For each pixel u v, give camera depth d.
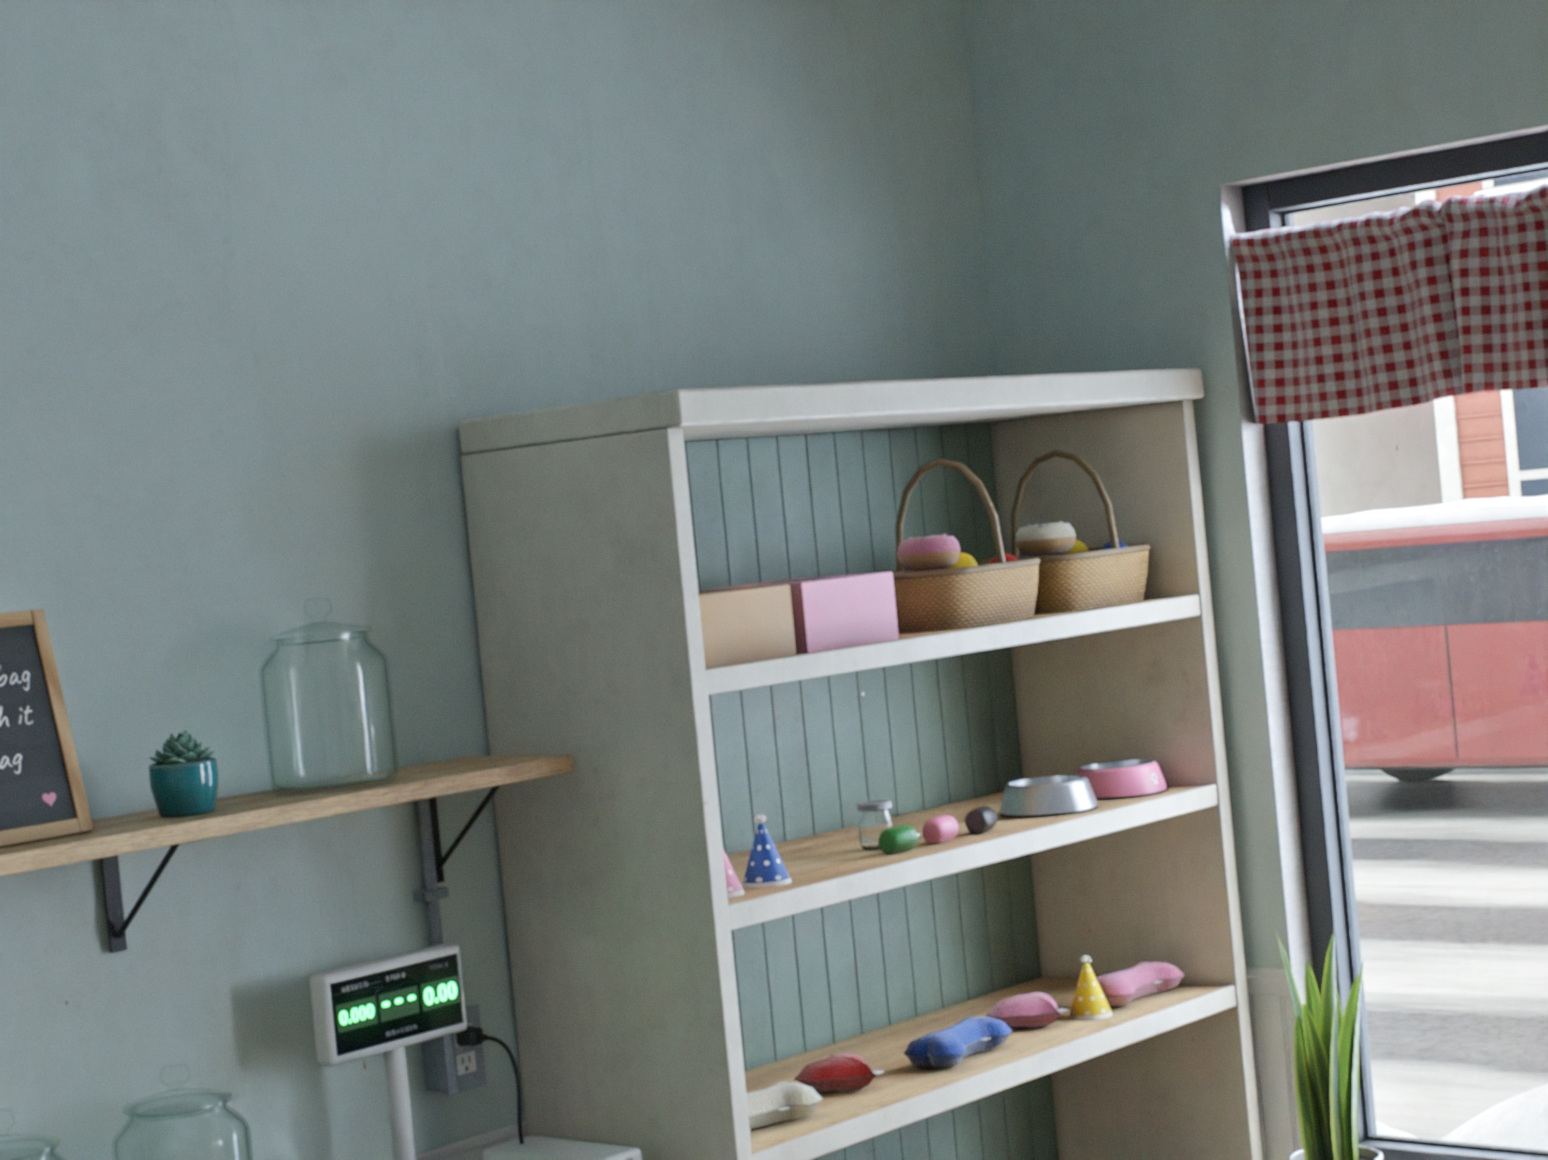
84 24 3.486
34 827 3.188
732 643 3.761
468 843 3.888
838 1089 4.013
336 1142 3.685
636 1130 3.770
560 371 4.074
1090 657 4.707
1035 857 4.822
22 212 3.403
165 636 3.526
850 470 4.521
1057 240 4.756
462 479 3.918
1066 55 4.711
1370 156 4.335
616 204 4.181
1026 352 4.820
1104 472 4.656
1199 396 4.532
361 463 3.782
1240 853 4.605
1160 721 4.620
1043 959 4.828
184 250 3.581
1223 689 4.601
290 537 3.684
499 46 4.019
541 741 3.836
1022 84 4.779
